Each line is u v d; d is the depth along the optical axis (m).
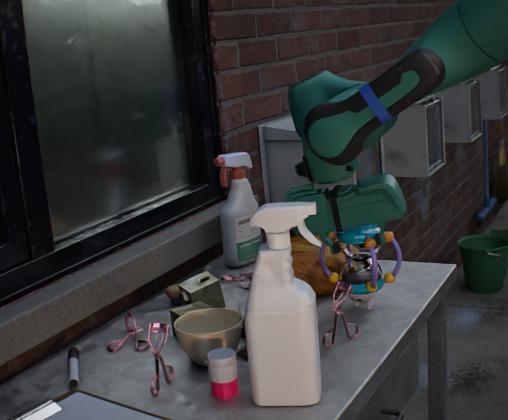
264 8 2.073
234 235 1.721
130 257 1.520
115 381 1.222
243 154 1.728
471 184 4.378
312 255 1.505
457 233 4.101
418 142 2.604
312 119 1.169
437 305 1.506
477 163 4.508
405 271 1.623
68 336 1.421
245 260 1.745
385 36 2.961
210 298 1.453
